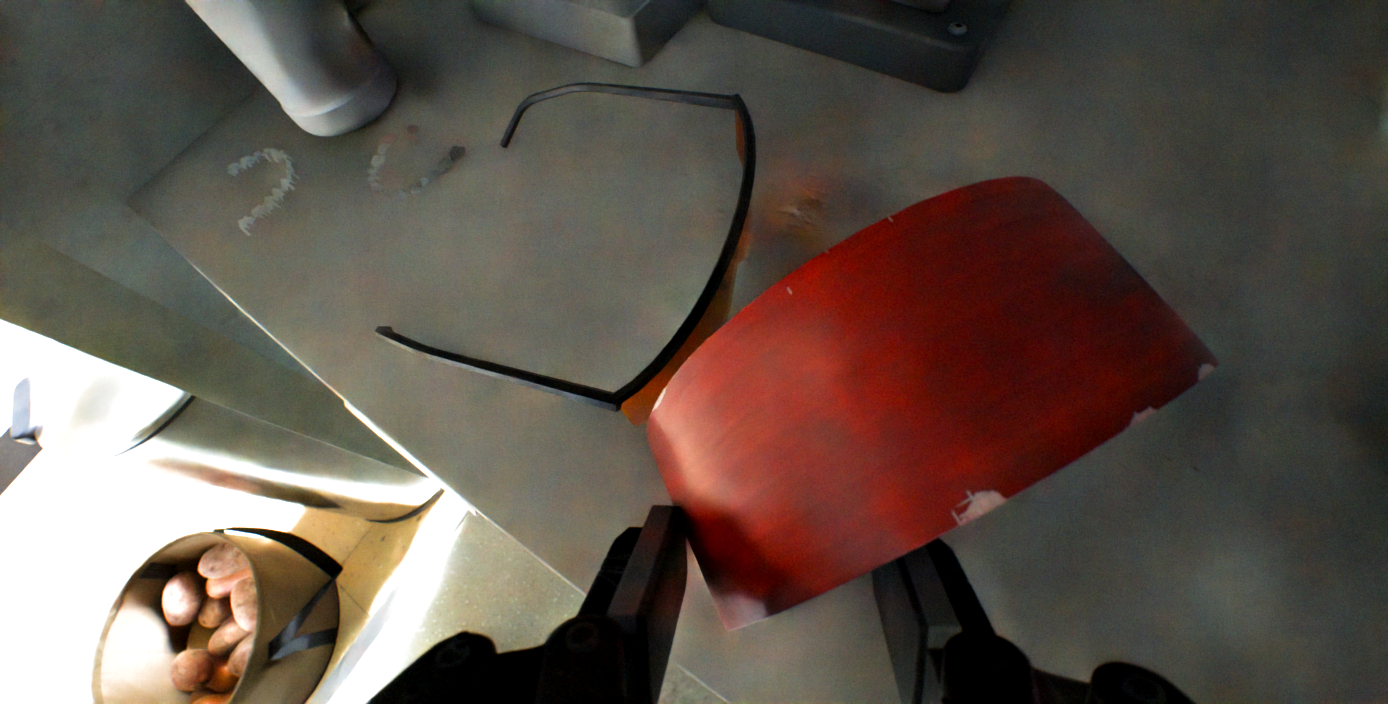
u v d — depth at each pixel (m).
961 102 0.276
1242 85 0.266
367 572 1.018
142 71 0.296
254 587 0.909
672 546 0.106
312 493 0.811
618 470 0.204
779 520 0.087
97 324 0.331
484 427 0.217
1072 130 0.260
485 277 0.253
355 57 0.287
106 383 0.556
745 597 0.094
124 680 0.835
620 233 0.256
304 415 0.516
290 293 0.261
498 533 1.031
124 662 0.848
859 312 0.085
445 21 0.363
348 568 1.024
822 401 0.084
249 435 0.652
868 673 0.165
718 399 0.098
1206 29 0.290
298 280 0.265
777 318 0.092
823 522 0.081
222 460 0.644
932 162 0.258
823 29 0.287
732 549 0.096
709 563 0.106
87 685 0.953
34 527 1.128
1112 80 0.275
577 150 0.286
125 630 0.864
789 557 0.085
